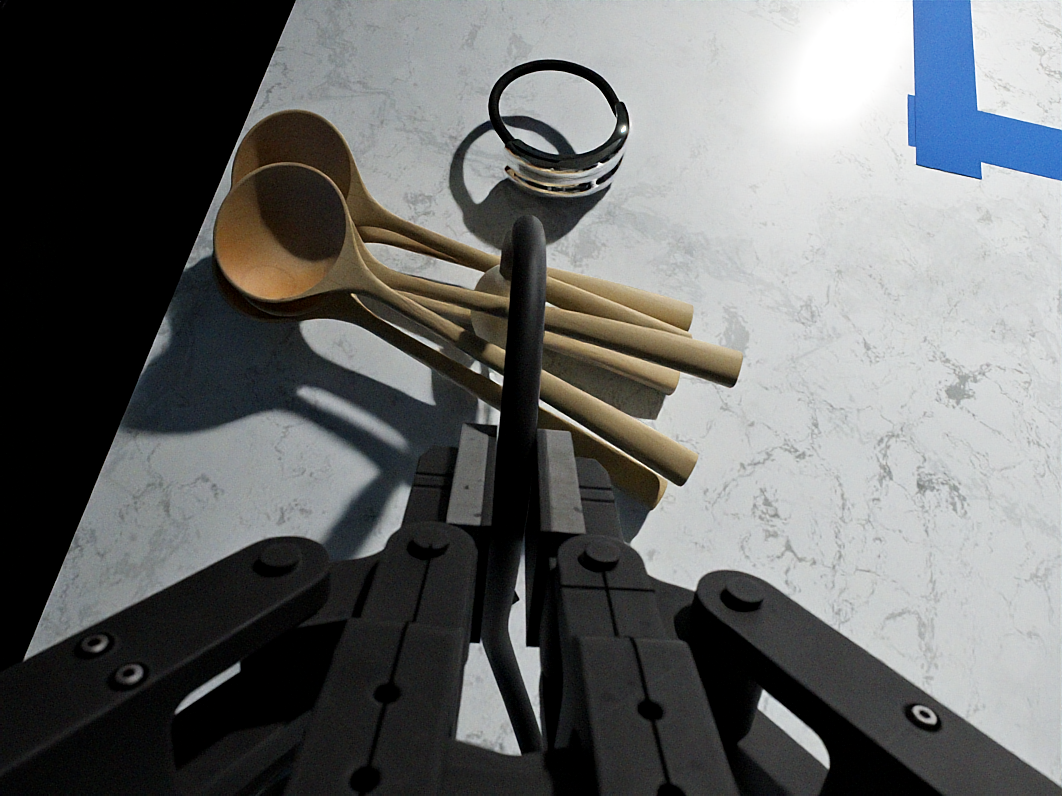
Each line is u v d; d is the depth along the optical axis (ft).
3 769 0.197
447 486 0.392
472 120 0.940
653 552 0.763
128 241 3.154
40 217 4.080
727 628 0.286
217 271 0.728
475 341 0.727
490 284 0.775
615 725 0.214
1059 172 1.015
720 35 1.041
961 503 0.820
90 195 4.162
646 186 0.931
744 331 0.870
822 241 0.930
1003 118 1.041
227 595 0.271
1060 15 1.135
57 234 4.053
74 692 0.223
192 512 0.728
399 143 0.915
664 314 0.833
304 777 0.187
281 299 0.724
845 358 0.871
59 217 4.092
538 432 0.436
